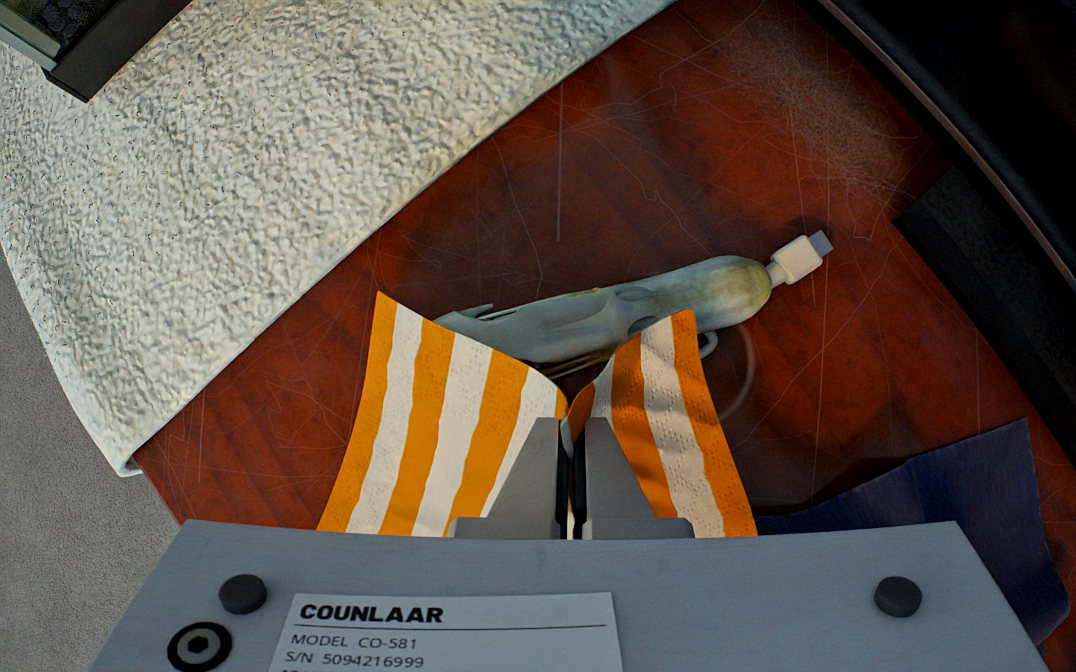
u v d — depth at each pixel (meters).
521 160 0.227
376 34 0.233
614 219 0.222
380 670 0.065
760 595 0.074
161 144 0.237
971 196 0.200
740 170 0.221
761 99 0.222
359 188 0.226
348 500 0.216
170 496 0.226
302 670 0.064
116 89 0.242
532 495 0.116
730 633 0.069
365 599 0.075
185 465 0.226
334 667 0.065
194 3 0.243
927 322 0.210
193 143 0.235
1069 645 0.193
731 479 0.187
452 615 0.073
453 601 0.075
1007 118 0.163
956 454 0.204
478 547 0.084
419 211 0.228
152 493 0.848
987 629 0.064
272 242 0.227
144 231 0.234
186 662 0.063
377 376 0.208
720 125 0.223
